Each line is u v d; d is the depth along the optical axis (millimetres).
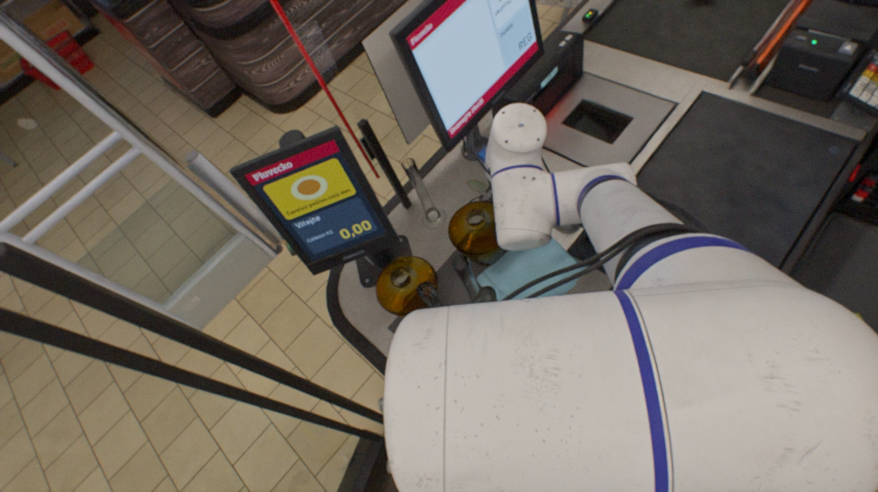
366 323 1064
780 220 951
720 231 970
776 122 1070
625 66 1275
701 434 217
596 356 239
